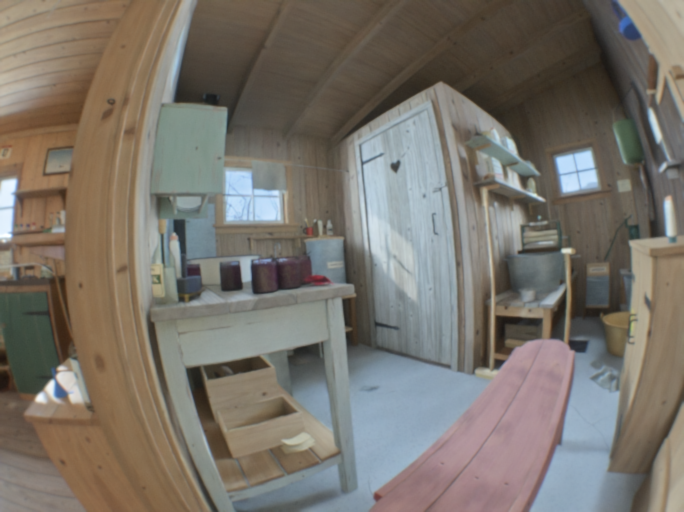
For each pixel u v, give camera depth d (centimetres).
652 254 39.4
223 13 113.0
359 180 242.8
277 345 64.3
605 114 161.1
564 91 195.2
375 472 81.3
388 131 209.7
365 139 232.3
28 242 31.5
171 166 75.9
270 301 61.4
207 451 48.6
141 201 53.9
